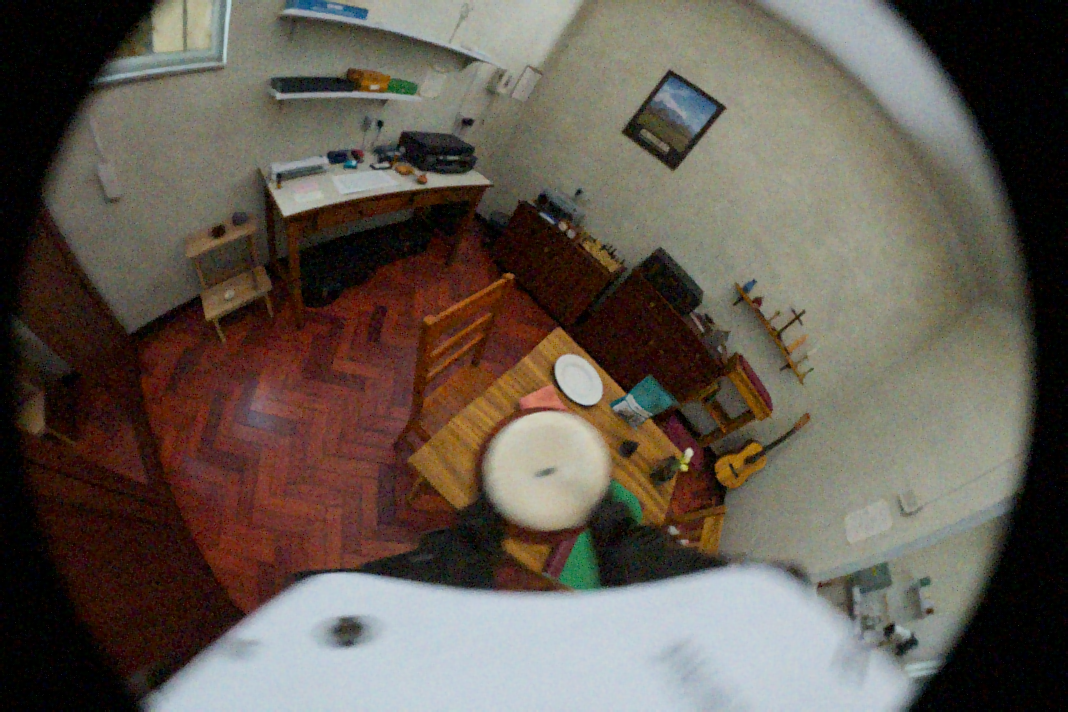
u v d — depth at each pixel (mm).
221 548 590
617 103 1486
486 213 2627
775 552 1188
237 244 1007
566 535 127
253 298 1035
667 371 1910
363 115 1055
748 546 1442
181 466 628
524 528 134
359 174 1091
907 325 824
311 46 517
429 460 615
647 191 1758
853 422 1215
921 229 533
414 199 1278
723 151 1283
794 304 1451
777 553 1167
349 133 1092
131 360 528
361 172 1109
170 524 410
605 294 2374
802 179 1031
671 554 55
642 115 1441
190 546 452
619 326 1980
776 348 1667
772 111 912
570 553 602
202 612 297
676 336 1753
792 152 982
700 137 1311
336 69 704
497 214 2431
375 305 1639
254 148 718
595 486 88
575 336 2285
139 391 567
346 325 1472
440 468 617
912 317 777
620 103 1475
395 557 66
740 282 1663
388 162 1274
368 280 1711
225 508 688
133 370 529
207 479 690
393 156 1262
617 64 1288
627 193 1850
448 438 666
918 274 655
